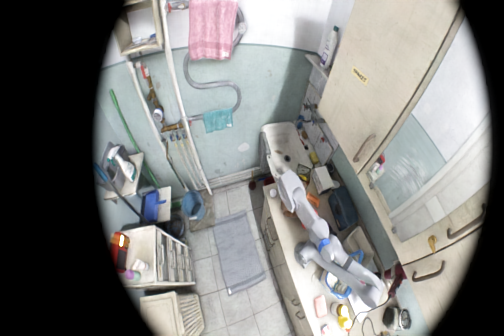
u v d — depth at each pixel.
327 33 0.919
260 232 1.462
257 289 1.114
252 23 0.716
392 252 0.628
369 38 0.328
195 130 0.972
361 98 0.396
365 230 0.811
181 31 0.532
